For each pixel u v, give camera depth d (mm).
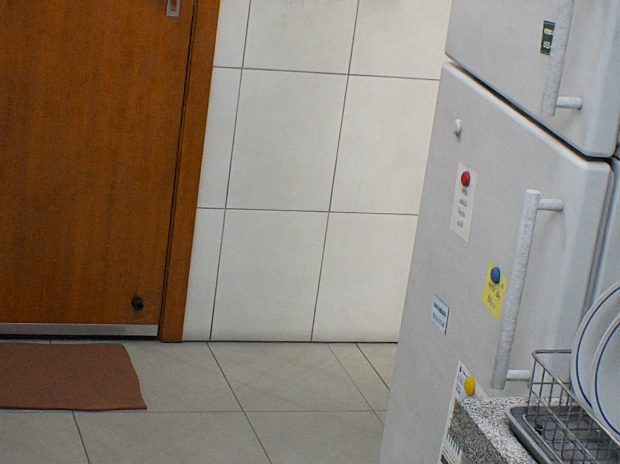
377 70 4485
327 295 4690
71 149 4321
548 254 2447
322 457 4041
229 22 4317
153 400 4222
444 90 2861
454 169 2809
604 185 2367
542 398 2365
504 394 2586
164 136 4382
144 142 4372
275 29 4360
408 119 4563
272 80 4410
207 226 4509
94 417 4082
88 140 4326
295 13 4360
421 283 2943
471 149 2739
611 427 2144
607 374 2120
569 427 2274
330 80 4457
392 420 3067
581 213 2372
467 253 2745
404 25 4459
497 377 2477
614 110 2327
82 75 4258
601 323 2164
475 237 2714
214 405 4242
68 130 4300
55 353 4402
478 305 2695
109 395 4198
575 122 2371
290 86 4430
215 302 4599
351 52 4447
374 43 4454
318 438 4139
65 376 4277
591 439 2204
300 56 4408
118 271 4483
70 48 4223
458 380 2766
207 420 4152
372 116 4530
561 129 2415
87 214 4399
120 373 4334
